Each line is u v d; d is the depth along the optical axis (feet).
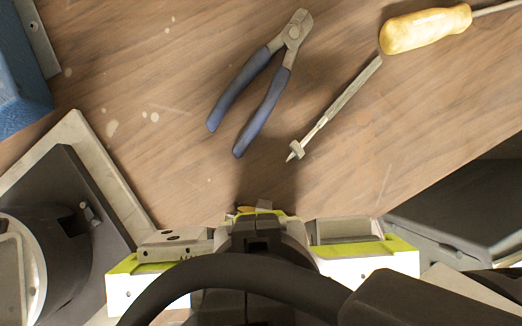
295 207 1.010
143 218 0.957
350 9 1.007
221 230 0.492
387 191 1.018
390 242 0.541
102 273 0.906
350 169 1.013
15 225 0.683
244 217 0.399
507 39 1.024
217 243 0.493
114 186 0.952
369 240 0.573
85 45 0.983
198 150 0.998
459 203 2.756
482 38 1.021
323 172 1.011
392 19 0.931
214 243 0.493
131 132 0.991
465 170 3.388
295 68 1.004
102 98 0.987
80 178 0.901
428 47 1.016
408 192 1.020
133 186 0.993
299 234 0.492
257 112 0.964
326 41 1.006
